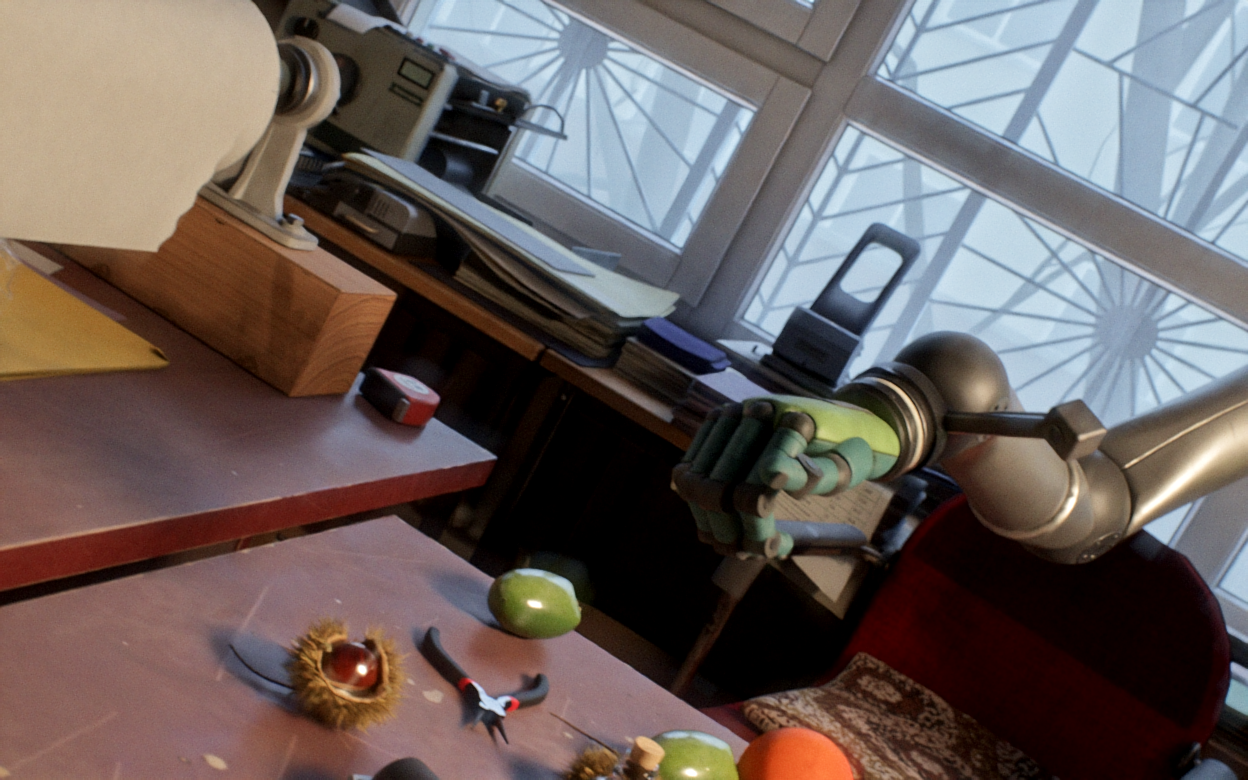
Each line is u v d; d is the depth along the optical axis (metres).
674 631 3.336
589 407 2.349
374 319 1.321
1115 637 1.951
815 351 2.714
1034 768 1.912
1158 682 1.921
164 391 1.130
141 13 1.001
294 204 2.446
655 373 2.411
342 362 1.310
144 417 1.061
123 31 0.982
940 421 0.872
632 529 3.358
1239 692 2.221
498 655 1.033
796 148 3.182
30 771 0.663
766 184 3.203
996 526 1.119
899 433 0.855
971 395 0.898
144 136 1.044
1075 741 1.953
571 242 3.337
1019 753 1.924
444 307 2.374
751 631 3.284
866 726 1.855
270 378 1.265
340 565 1.043
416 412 1.352
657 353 2.430
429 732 0.879
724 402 2.221
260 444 1.126
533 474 2.379
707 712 1.780
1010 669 2.004
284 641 0.896
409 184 2.472
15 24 0.891
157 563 1.342
